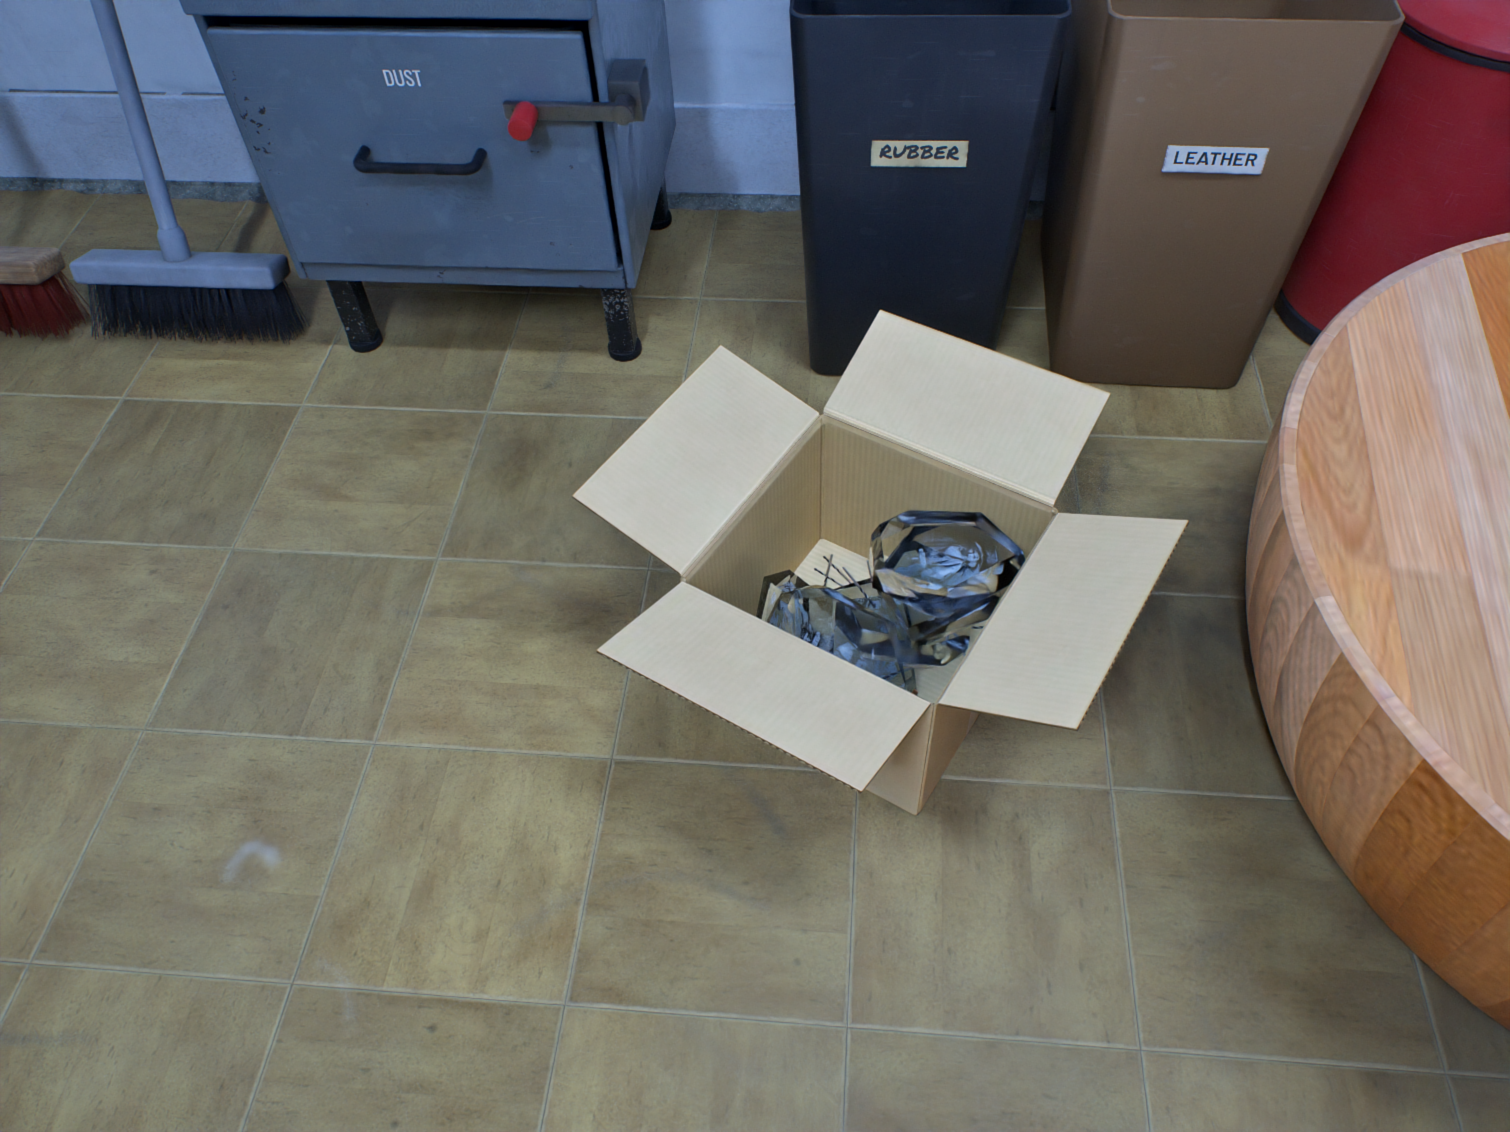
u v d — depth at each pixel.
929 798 1.110
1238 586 1.260
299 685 1.213
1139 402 1.446
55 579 1.315
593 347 1.544
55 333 1.555
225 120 1.717
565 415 1.463
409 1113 0.944
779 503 1.164
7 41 1.663
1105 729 1.152
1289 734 0.893
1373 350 0.969
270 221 1.750
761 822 1.099
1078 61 1.311
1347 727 0.795
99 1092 0.962
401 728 1.177
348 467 1.415
